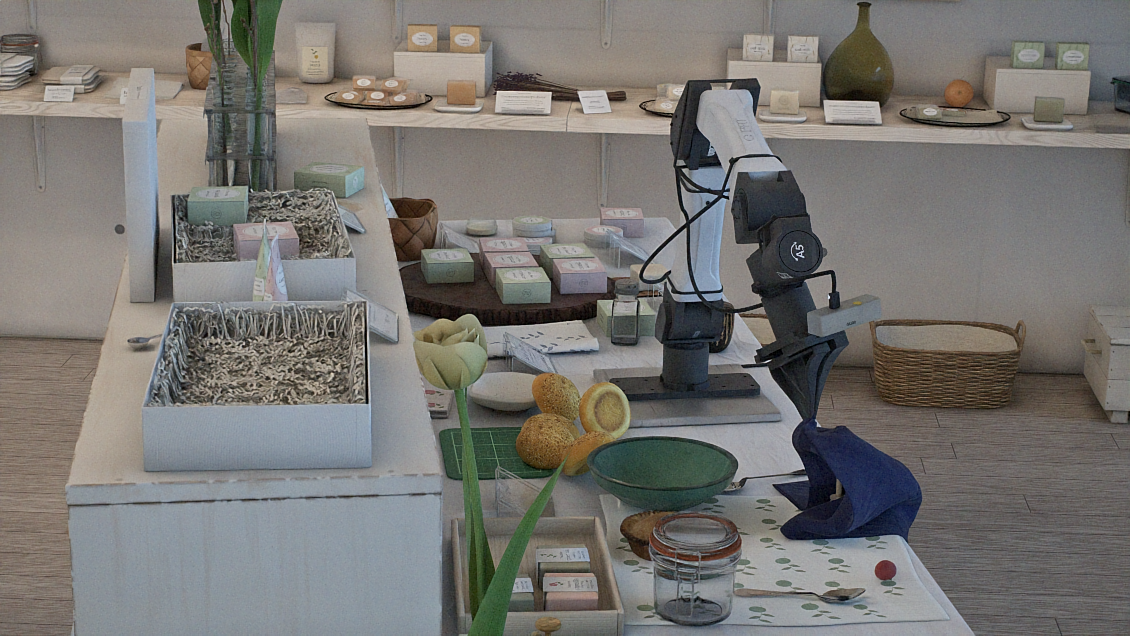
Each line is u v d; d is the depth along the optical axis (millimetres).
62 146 5297
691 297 2754
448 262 3289
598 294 3252
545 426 2596
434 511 2036
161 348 2189
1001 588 4027
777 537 2389
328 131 3575
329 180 3107
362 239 2880
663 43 5135
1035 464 4685
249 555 2023
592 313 3205
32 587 3947
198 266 2499
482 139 5230
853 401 5080
